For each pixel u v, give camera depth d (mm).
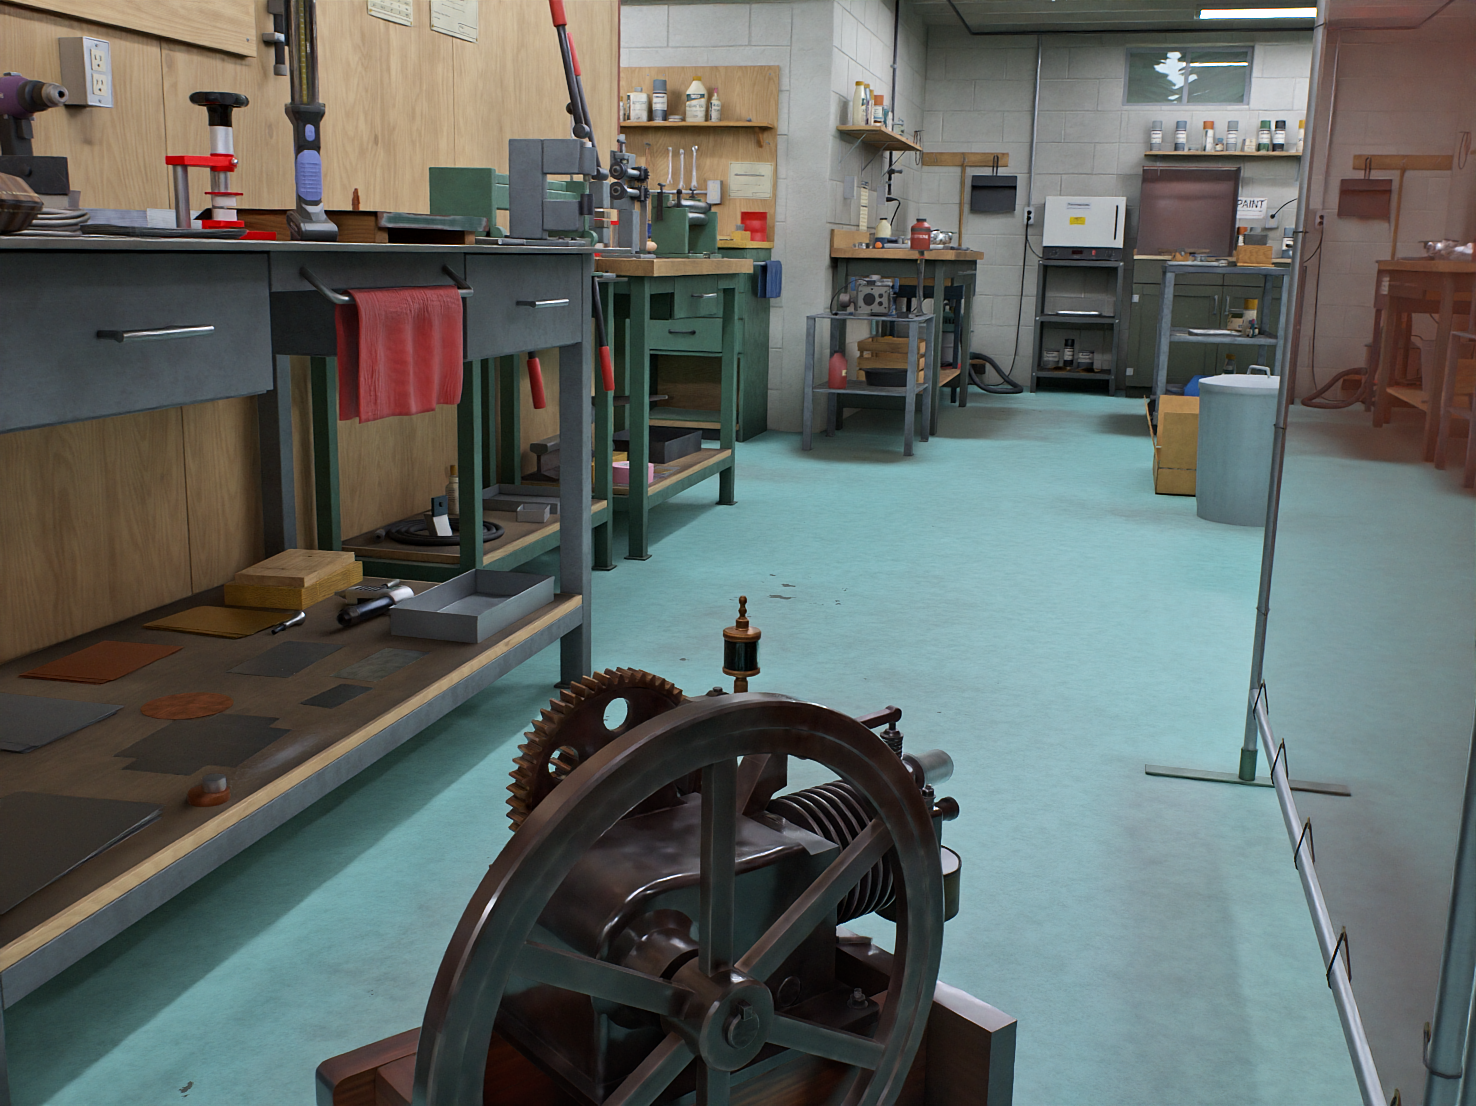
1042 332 9880
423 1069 990
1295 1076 1598
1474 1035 948
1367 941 1354
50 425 1429
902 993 1295
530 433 4468
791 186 6944
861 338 8118
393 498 3643
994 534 4657
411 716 2203
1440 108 1310
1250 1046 1657
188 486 2828
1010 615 3615
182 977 1757
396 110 3513
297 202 1975
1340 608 1649
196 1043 1614
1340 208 1887
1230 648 3354
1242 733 2753
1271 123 9271
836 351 6489
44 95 2111
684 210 4606
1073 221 9259
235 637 2520
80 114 2464
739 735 1111
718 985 1128
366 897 1982
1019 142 9687
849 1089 1335
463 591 2832
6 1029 1634
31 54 2345
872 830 1242
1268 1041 1669
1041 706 2890
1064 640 3391
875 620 3536
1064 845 2211
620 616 3518
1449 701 1112
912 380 6330
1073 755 2611
